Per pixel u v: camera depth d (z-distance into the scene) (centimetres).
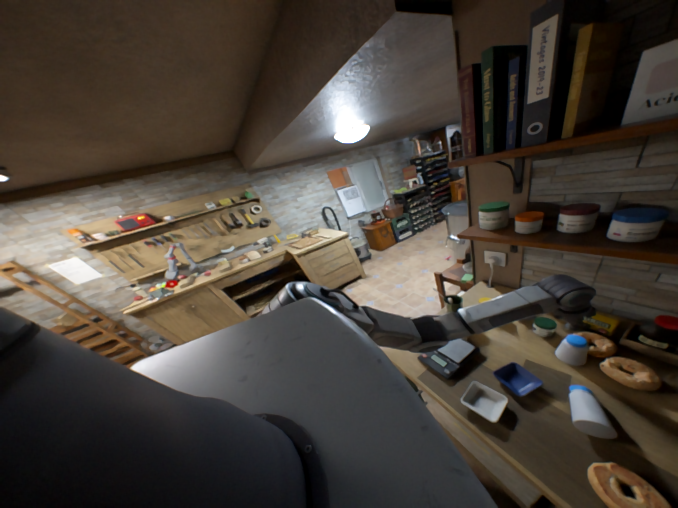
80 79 76.1
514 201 70.7
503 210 64.7
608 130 35.8
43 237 188.7
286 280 302.9
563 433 46.2
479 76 47.0
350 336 13.6
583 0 34.4
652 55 32.1
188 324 223.1
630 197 51.1
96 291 218.0
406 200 358.6
